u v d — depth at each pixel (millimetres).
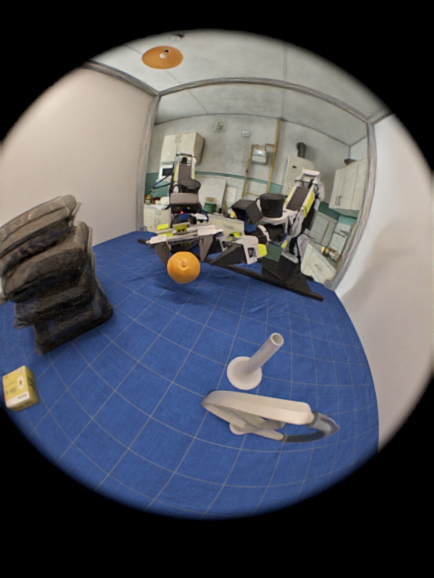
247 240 246
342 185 896
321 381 178
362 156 525
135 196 715
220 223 1634
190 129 1511
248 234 303
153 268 473
